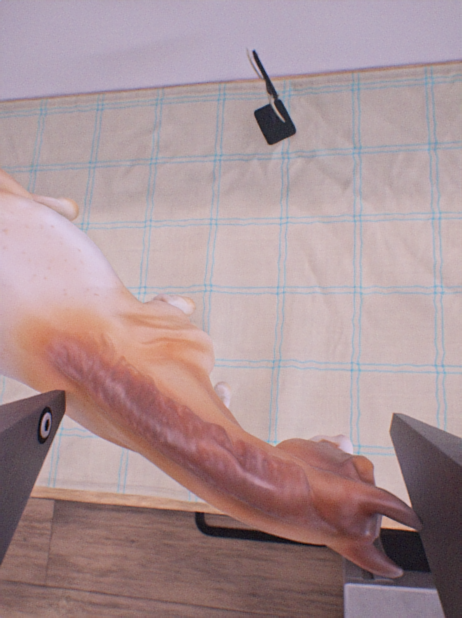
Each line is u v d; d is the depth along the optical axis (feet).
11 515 0.315
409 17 1.353
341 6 1.326
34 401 0.365
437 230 1.399
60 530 3.972
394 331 1.365
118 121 1.683
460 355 1.320
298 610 3.521
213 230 1.525
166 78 1.651
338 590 3.498
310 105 1.556
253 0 1.320
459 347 1.324
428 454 0.340
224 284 1.478
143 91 1.689
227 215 1.533
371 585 1.283
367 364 1.361
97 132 1.691
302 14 1.359
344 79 1.552
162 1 1.337
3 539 0.306
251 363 1.424
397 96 1.506
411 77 1.510
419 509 0.348
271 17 1.374
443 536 0.310
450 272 1.369
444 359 1.325
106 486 1.432
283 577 3.584
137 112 1.676
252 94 1.604
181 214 1.565
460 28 1.383
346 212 1.462
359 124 1.511
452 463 0.305
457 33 1.401
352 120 1.518
